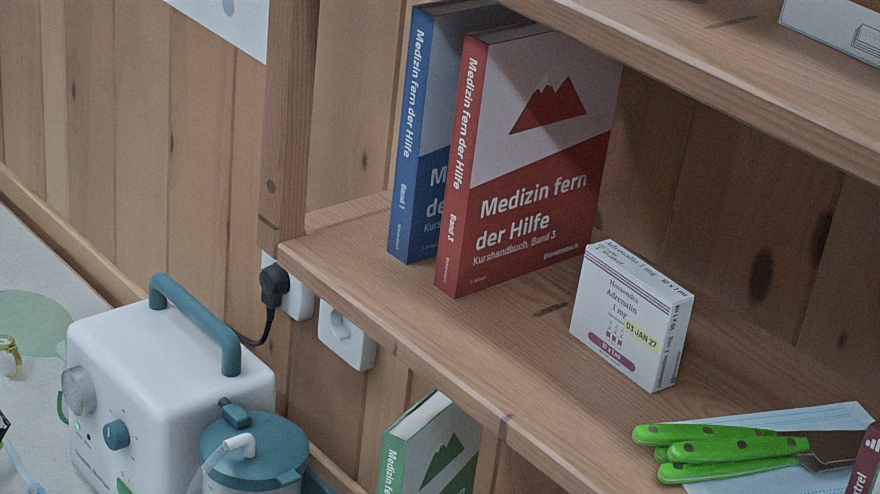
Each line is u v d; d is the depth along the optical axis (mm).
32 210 2243
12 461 1719
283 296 1677
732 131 1114
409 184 1101
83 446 1674
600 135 1120
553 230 1136
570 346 1052
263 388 1575
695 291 1143
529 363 1027
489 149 1040
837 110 717
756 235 1121
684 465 911
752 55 774
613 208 1238
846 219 1050
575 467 926
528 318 1081
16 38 2144
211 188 1790
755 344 1081
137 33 1840
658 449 926
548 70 1043
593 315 1041
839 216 1055
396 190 1117
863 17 775
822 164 1055
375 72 1459
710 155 1137
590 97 1090
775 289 1120
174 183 1864
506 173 1065
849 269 1060
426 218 1122
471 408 993
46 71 2090
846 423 1000
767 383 1036
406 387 1560
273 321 1752
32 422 1801
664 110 1163
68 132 2083
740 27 812
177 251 1906
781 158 1083
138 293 2020
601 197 1246
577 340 1061
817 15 799
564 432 958
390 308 1073
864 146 688
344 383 1658
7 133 2265
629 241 1233
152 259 1971
